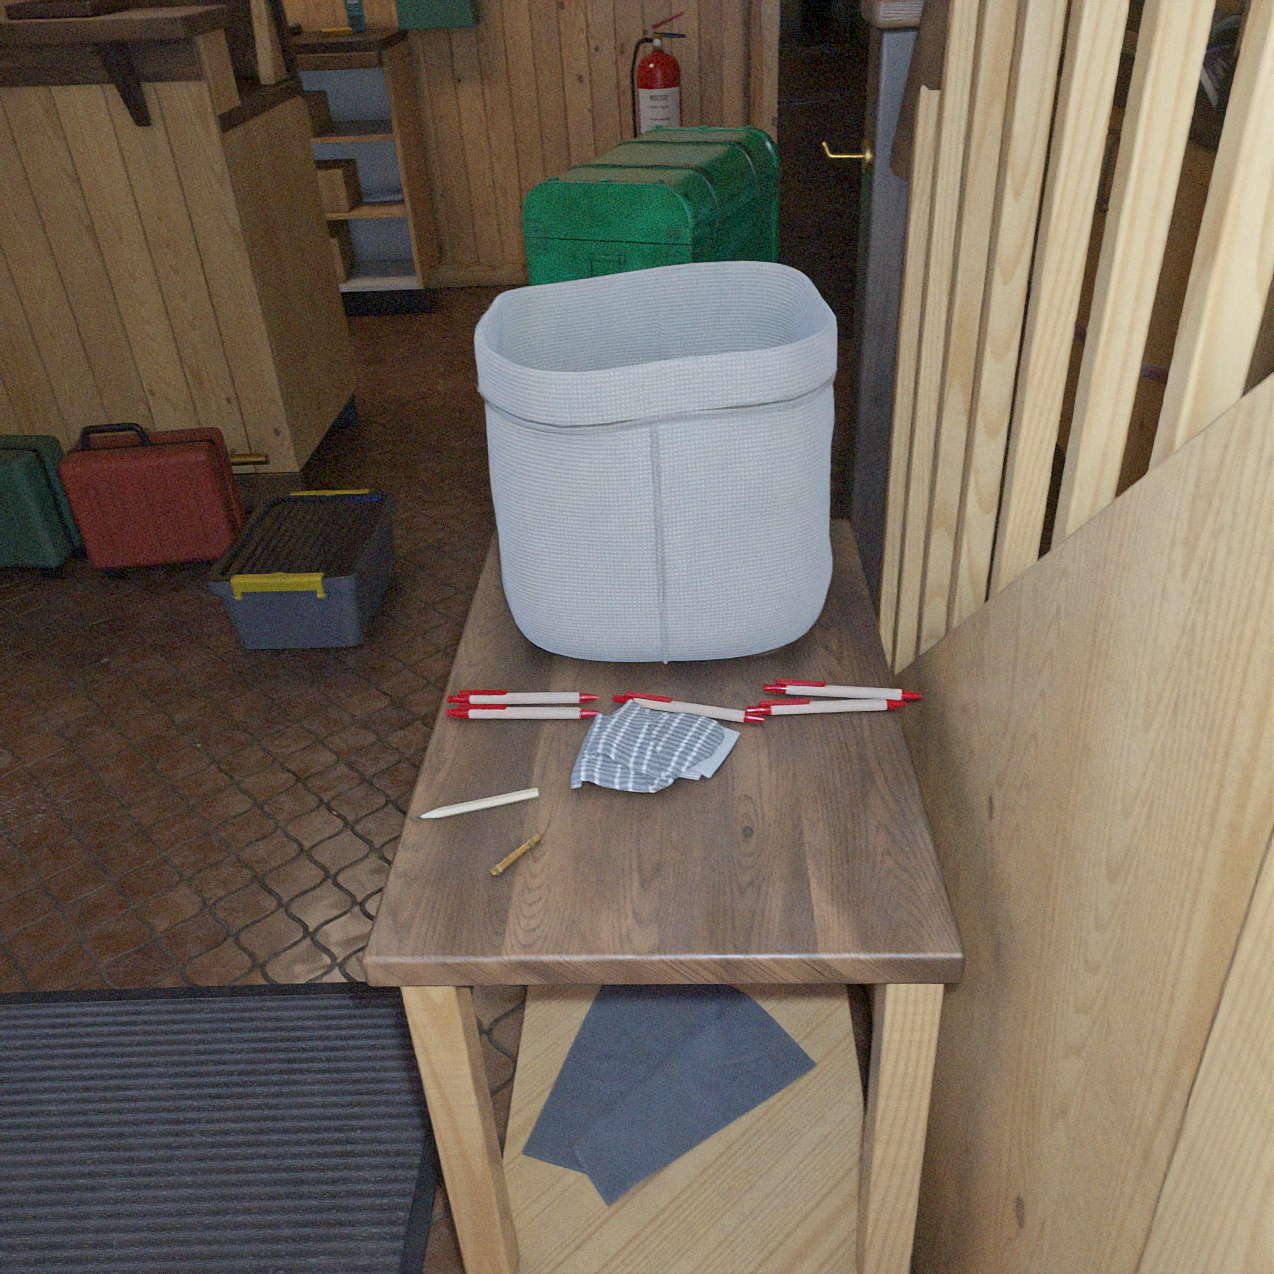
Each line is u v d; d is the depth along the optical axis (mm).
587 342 1200
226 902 1749
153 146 2463
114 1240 1304
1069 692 650
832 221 5121
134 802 1965
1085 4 624
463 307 4326
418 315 4270
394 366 3799
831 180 5831
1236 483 444
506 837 904
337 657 2314
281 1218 1312
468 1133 925
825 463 1020
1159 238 576
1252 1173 406
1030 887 740
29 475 2511
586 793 943
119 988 1621
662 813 918
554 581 1046
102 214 2543
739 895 838
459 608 2451
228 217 2533
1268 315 1974
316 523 2446
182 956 1663
